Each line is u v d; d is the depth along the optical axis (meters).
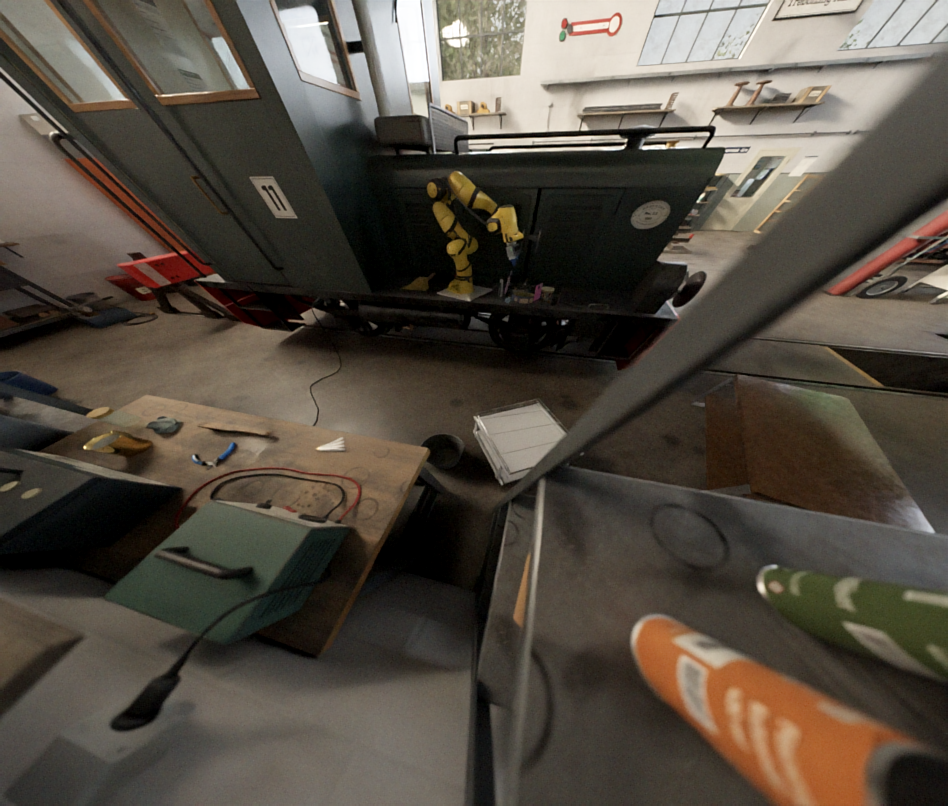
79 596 0.454
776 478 1.075
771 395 1.469
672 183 1.193
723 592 0.221
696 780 0.153
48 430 0.855
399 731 0.335
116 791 0.215
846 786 0.085
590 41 5.183
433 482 1.109
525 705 0.175
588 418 0.180
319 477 0.685
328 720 0.327
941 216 2.755
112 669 0.327
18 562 0.515
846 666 0.188
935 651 0.136
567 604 0.216
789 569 0.220
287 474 0.692
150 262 2.476
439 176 1.365
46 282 3.053
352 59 1.164
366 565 0.530
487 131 6.687
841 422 1.308
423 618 0.701
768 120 5.591
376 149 1.440
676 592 0.221
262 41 0.844
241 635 0.351
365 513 0.611
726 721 0.122
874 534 0.255
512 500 0.615
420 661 0.500
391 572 0.842
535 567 0.237
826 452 1.171
